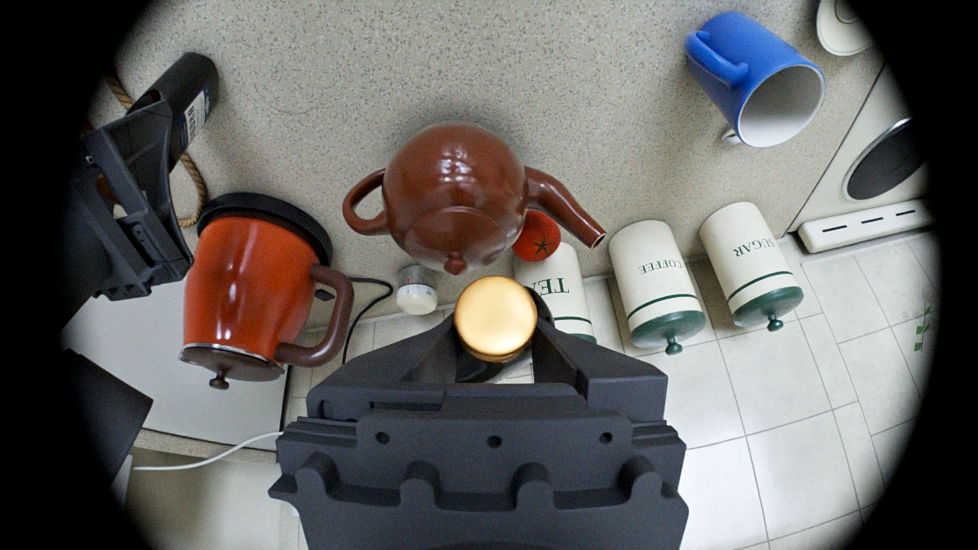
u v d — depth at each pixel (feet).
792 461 1.206
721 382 1.485
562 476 0.188
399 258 1.646
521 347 0.402
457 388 0.228
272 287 1.120
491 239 0.922
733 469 1.282
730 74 0.619
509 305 0.415
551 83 0.928
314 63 0.797
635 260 1.456
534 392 0.229
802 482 1.146
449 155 0.833
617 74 0.904
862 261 1.500
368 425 0.184
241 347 1.008
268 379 1.191
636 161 1.207
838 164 1.227
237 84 0.797
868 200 1.457
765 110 0.786
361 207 1.317
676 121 1.049
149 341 1.247
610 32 0.793
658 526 0.172
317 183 1.179
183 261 0.569
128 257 0.468
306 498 0.169
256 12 0.644
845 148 1.140
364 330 2.190
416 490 0.169
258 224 1.147
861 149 1.136
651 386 0.245
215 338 0.965
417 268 1.686
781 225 1.607
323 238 1.384
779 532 1.080
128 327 1.154
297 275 1.234
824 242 1.522
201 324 0.964
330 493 0.172
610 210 1.447
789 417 1.301
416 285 1.636
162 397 1.248
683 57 0.847
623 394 0.245
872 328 1.328
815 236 1.551
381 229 0.954
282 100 0.874
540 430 0.185
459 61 0.852
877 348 1.276
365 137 1.037
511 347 0.399
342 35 0.746
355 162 1.120
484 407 0.210
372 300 2.000
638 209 1.450
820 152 1.143
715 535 1.168
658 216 1.499
